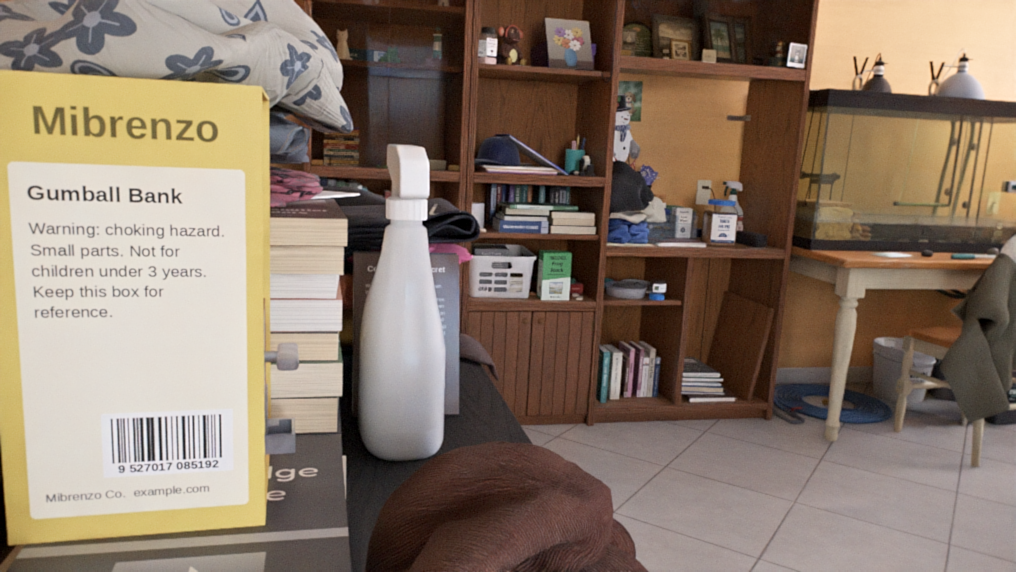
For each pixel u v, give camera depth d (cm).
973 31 379.3
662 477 273.3
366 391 66.4
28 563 37.9
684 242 322.5
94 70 43.4
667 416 330.3
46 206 37.0
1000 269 276.3
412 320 65.6
